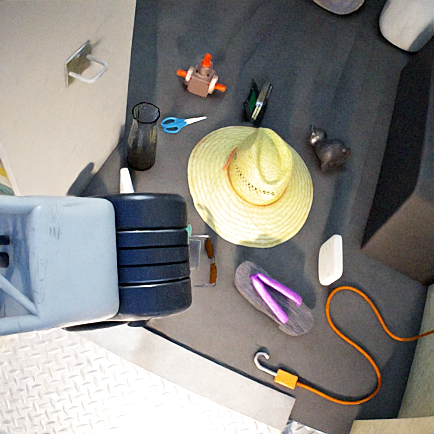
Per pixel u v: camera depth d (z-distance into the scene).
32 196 0.222
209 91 1.254
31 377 0.854
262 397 0.913
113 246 0.262
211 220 1.087
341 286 1.090
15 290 0.204
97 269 0.243
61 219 0.226
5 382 0.844
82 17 0.600
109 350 0.884
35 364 0.861
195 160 1.154
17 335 0.868
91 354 0.878
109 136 1.032
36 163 0.715
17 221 0.225
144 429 0.859
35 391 0.849
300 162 1.239
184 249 0.303
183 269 0.299
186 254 0.306
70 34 0.596
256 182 1.024
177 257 0.293
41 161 0.731
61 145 0.783
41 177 0.764
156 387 0.880
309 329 0.990
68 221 0.229
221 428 0.876
